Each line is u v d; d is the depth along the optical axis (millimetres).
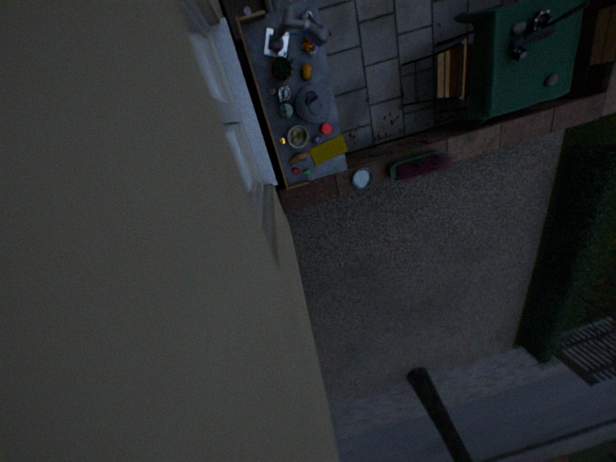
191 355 174
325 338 4118
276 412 325
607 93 2065
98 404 98
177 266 193
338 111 2575
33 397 77
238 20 1403
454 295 4012
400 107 2617
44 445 76
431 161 1949
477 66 1968
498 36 1769
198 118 375
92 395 96
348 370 4596
